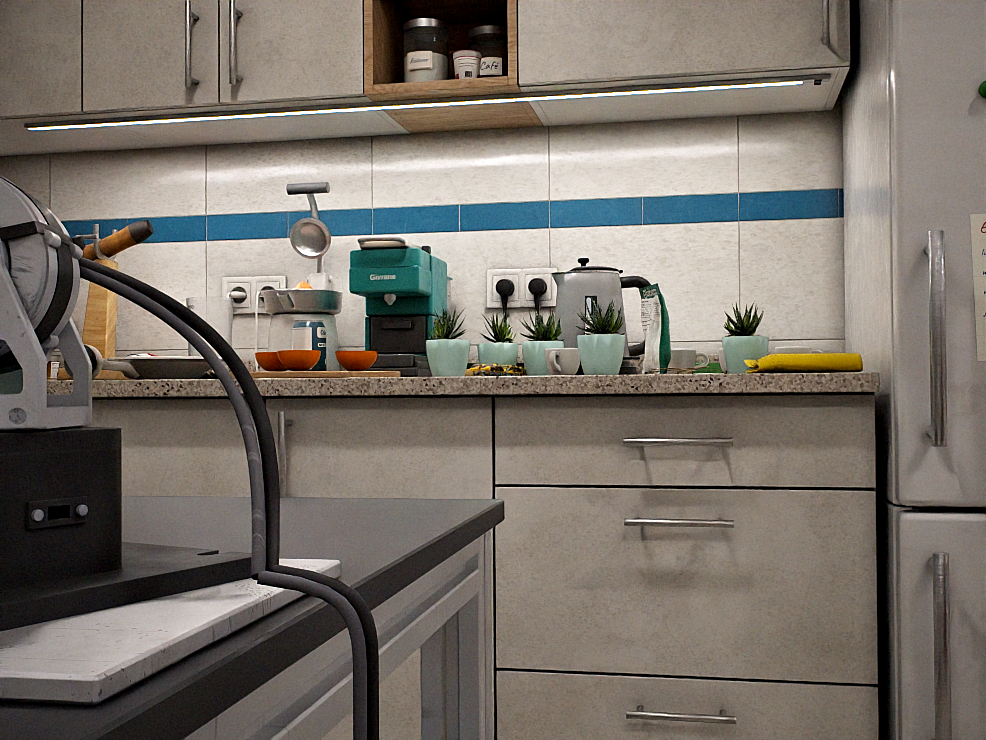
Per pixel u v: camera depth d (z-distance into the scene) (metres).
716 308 2.308
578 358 1.961
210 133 2.429
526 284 2.379
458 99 2.142
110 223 2.587
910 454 1.585
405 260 2.087
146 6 2.215
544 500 1.788
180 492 1.915
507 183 2.401
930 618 1.577
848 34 1.946
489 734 0.893
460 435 1.818
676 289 2.326
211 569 0.456
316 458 1.867
